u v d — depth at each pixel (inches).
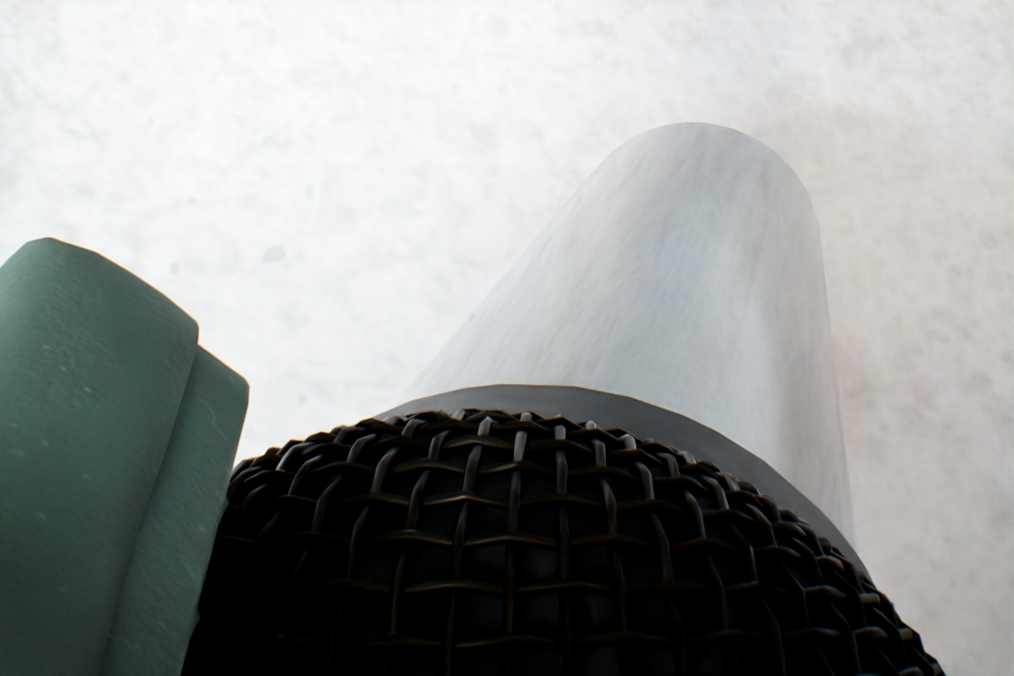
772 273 8.00
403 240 10.51
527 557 4.45
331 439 4.93
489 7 11.13
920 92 11.49
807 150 11.20
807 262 8.75
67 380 4.11
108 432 4.06
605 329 6.64
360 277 10.38
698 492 4.76
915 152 11.33
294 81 10.72
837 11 11.58
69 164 10.29
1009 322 11.05
